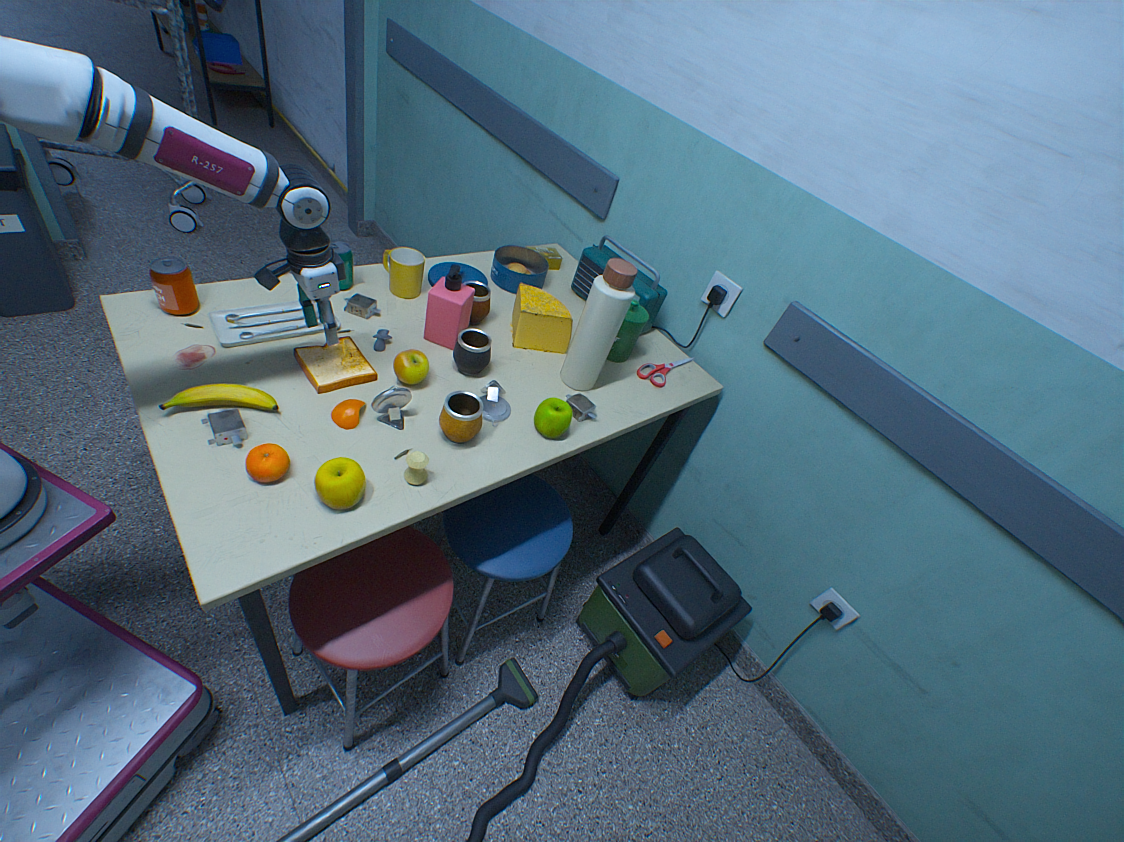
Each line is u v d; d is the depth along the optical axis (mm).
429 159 2146
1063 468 866
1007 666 1020
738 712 1490
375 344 1072
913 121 886
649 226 1379
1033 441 886
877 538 1147
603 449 1812
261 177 657
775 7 998
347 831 1103
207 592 675
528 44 1526
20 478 706
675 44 1175
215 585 684
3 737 895
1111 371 789
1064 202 776
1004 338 876
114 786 888
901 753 1256
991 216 844
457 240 2162
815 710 1422
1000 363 890
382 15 2102
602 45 1328
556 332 1186
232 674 1248
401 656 947
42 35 3562
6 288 1756
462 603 1511
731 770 1377
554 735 1271
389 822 1130
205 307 1043
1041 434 875
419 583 1048
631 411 1149
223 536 731
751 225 1161
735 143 1135
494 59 1659
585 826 1212
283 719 1211
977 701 1083
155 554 1395
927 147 882
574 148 1485
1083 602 898
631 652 1325
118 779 895
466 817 1169
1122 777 927
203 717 1062
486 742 1281
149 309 1001
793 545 1321
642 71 1261
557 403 1013
